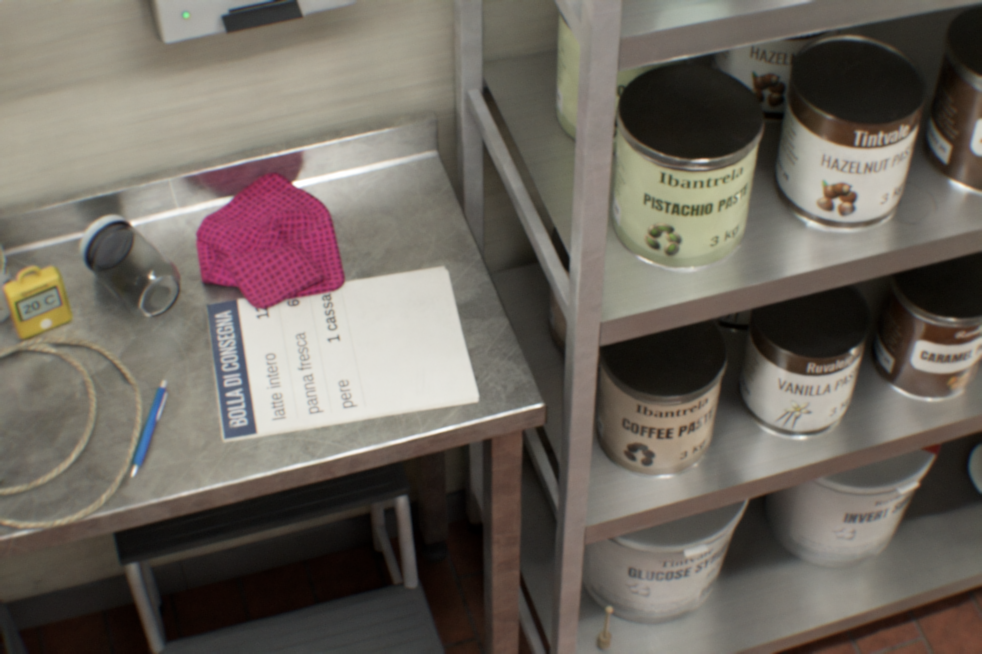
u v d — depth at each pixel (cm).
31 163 200.1
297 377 190.9
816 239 189.3
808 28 157.3
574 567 217.3
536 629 257.6
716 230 182.0
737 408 223.8
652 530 237.4
